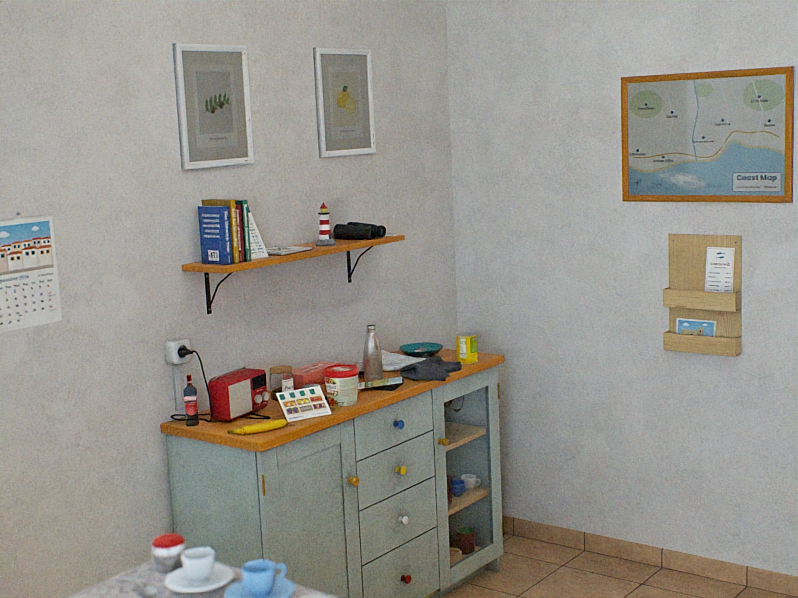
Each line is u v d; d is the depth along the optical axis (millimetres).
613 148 4187
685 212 4054
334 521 3534
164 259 3463
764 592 4065
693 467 4189
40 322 3120
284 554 3360
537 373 4541
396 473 3764
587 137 4245
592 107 4213
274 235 3839
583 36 4191
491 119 4489
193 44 3474
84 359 3251
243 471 3297
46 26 3083
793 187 3807
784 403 3941
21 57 3028
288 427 3355
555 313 4447
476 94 4514
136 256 3377
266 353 3843
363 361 3894
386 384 3746
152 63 3380
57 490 3205
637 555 4380
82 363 3246
